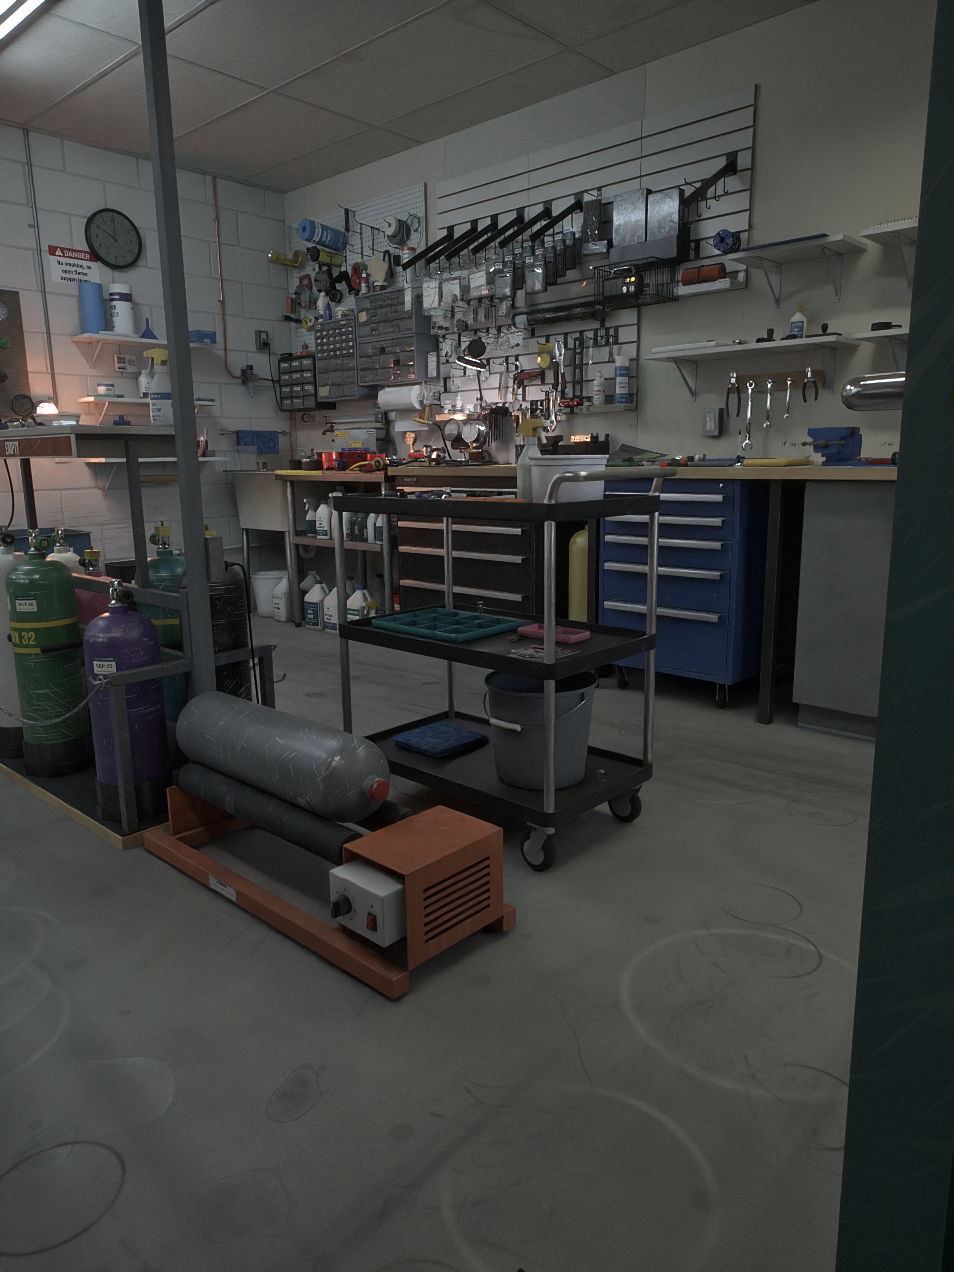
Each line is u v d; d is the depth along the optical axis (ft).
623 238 12.438
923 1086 1.177
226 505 17.922
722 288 11.872
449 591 8.815
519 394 14.373
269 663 8.086
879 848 1.179
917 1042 1.175
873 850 1.186
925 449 1.062
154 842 7.013
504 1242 3.604
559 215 12.864
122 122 14.107
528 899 6.356
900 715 1.131
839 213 10.779
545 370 14.092
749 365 11.845
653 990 5.266
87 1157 4.074
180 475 7.126
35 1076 4.612
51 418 9.227
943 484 1.052
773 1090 4.436
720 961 5.556
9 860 7.097
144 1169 4.000
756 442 11.944
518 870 6.800
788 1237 3.613
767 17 10.968
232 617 7.921
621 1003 5.145
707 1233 3.635
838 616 9.571
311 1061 4.689
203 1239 3.639
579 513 6.256
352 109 13.671
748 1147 4.077
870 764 8.996
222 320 17.298
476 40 11.460
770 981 5.342
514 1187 3.871
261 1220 3.724
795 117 10.959
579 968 5.499
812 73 10.747
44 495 15.292
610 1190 3.849
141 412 16.379
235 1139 4.165
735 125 11.418
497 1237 3.627
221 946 5.802
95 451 9.419
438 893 5.302
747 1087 4.458
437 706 11.269
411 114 13.897
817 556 9.625
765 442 11.858
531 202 13.775
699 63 11.680
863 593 9.351
